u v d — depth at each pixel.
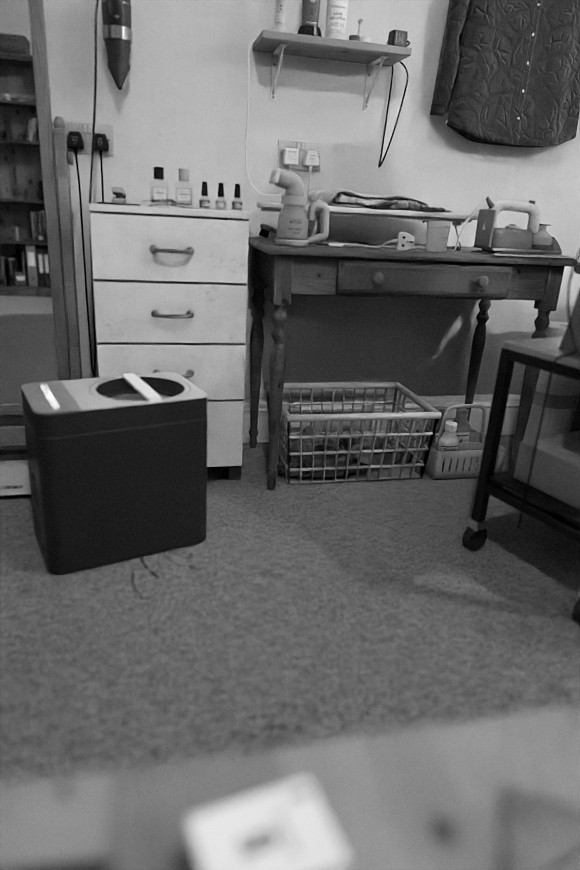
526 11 1.908
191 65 1.836
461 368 2.398
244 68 1.869
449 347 2.354
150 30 1.782
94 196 1.903
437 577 1.503
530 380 1.971
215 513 1.751
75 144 1.811
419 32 1.941
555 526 1.388
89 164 1.869
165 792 0.424
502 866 0.384
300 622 1.311
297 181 1.602
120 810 0.410
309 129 1.971
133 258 1.617
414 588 1.454
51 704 1.063
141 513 1.471
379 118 2.005
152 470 1.448
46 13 1.715
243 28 1.832
